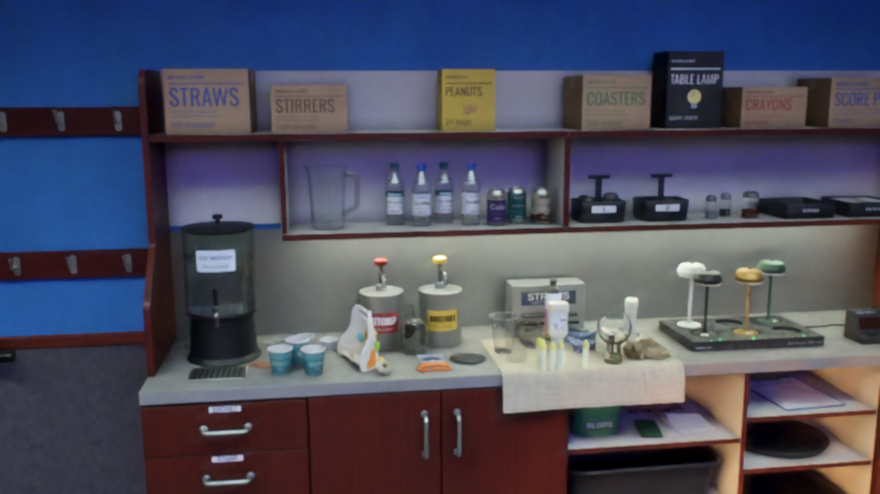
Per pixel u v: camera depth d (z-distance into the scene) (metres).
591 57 2.986
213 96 2.598
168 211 2.857
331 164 2.908
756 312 3.239
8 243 2.817
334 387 2.485
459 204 2.999
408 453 2.560
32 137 2.768
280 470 2.511
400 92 2.898
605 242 3.099
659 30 3.004
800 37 3.084
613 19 2.973
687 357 2.707
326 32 2.841
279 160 2.642
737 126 2.893
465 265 3.039
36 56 2.725
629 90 2.785
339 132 2.678
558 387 2.560
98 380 2.943
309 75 2.844
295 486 2.527
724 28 3.037
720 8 3.021
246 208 2.894
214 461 2.476
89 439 2.976
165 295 2.755
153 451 2.445
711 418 2.905
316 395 2.482
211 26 2.785
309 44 2.840
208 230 2.569
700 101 2.856
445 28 2.895
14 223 2.808
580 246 3.088
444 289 2.825
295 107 2.645
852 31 3.109
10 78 2.726
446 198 2.866
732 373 2.665
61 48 2.731
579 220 2.892
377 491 2.568
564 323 2.827
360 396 2.505
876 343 2.839
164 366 2.640
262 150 2.866
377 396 2.512
